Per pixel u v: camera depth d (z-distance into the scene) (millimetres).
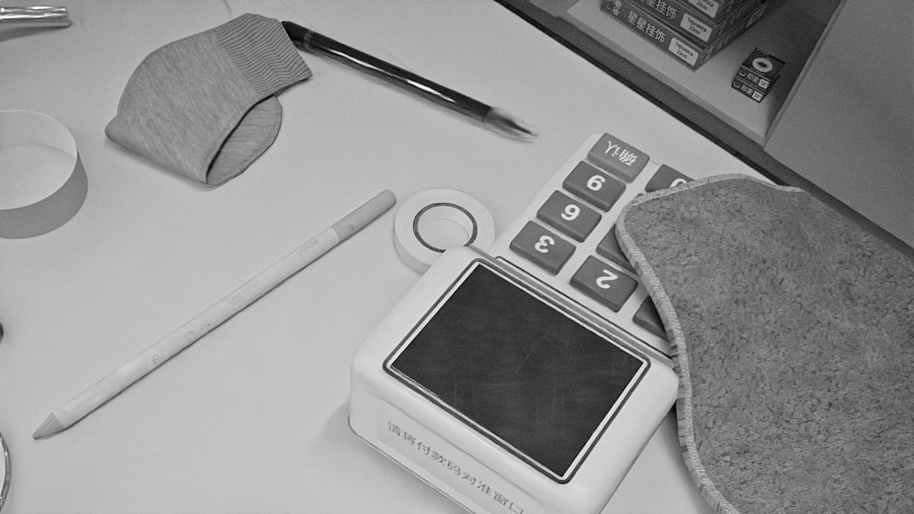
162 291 383
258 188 410
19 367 363
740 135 1688
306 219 404
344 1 468
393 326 307
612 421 295
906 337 385
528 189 419
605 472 288
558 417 294
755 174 431
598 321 317
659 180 387
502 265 326
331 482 349
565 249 367
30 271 383
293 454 353
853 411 360
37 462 345
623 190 384
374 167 420
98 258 388
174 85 430
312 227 402
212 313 369
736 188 382
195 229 398
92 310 377
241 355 371
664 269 356
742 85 1644
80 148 414
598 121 441
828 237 406
